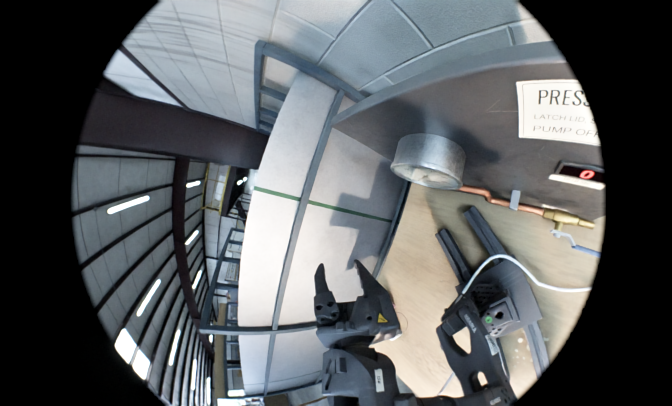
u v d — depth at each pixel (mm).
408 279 365
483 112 73
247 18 226
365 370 54
